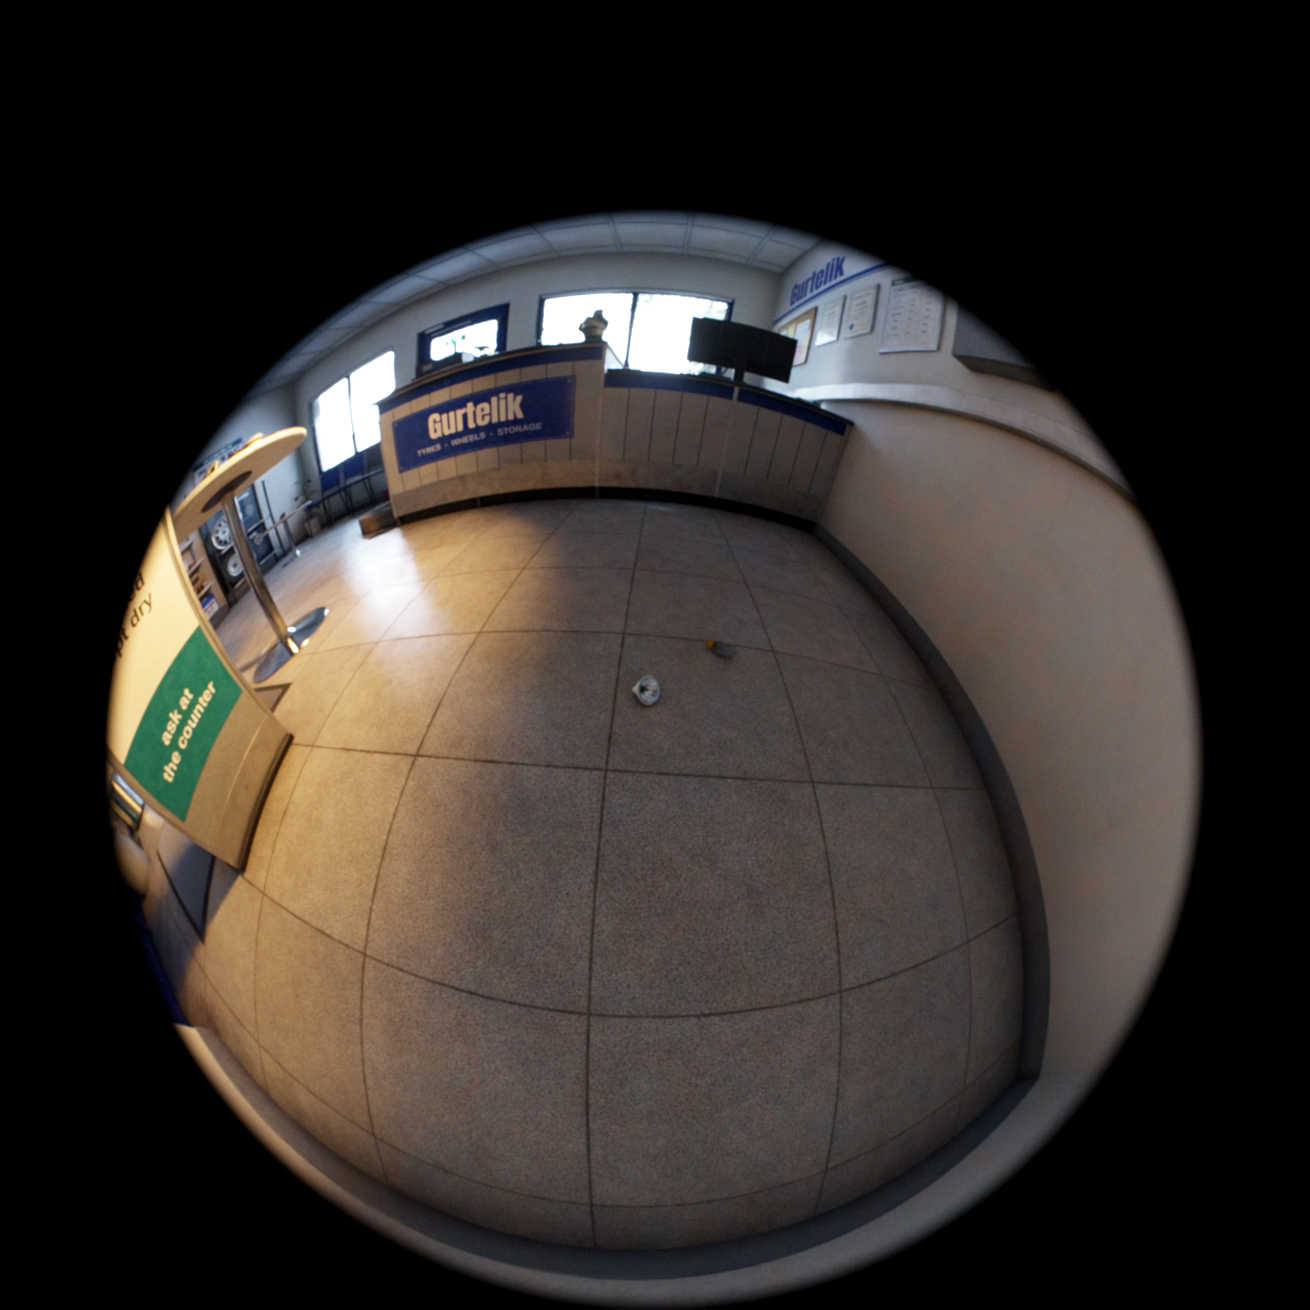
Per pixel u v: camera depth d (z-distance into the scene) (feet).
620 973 1.089
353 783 1.340
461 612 2.223
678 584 2.646
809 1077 0.835
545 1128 0.652
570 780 1.522
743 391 2.532
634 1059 0.893
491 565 2.718
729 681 1.997
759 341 1.788
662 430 3.259
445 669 1.854
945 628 2.223
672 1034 0.964
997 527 1.194
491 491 3.907
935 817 1.603
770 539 3.882
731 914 1.255
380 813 1.286
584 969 1.082
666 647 2.116
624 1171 0.552
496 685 1.805
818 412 2.582
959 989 0.982
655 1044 0.936
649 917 1.224
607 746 1.645
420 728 1.588
